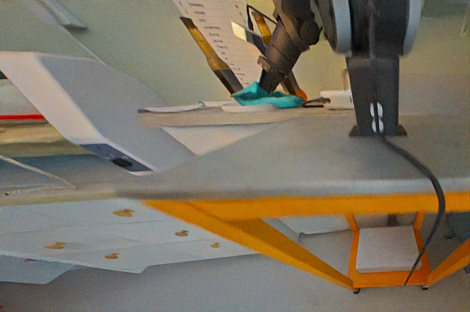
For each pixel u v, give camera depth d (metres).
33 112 0.373
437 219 0.111
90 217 0.502
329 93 0.404
